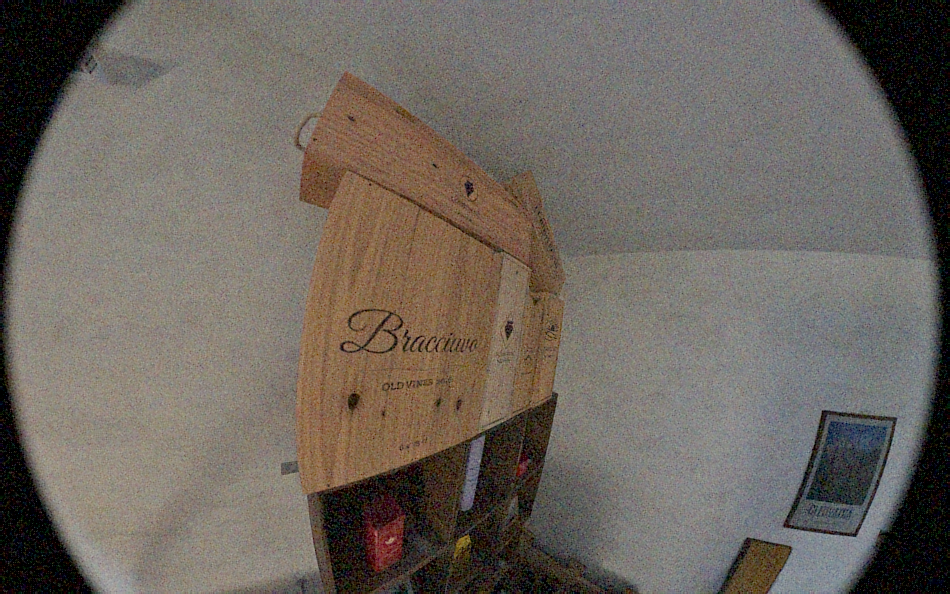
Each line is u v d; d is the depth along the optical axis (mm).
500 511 583
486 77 306
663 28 131
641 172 455
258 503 243
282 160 264
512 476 568
